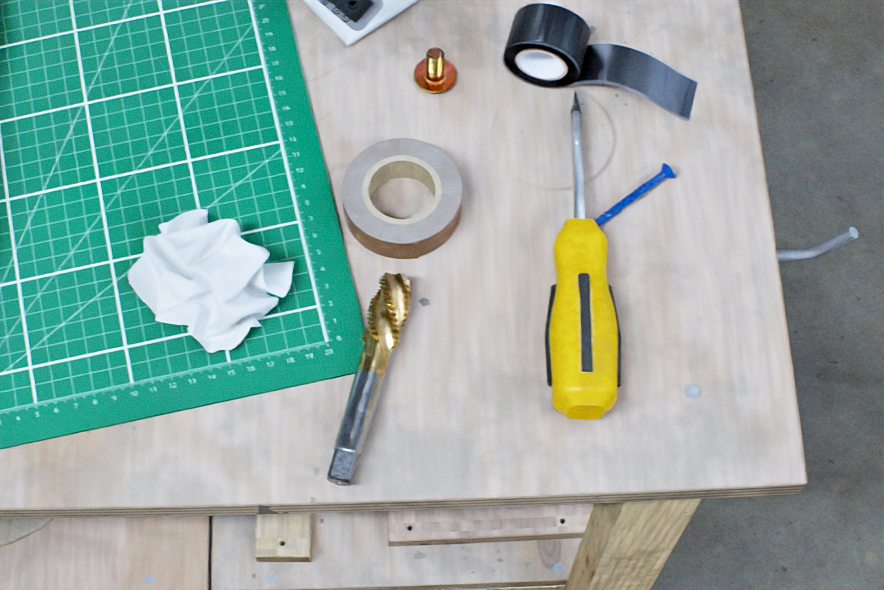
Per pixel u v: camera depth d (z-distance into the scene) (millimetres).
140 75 855
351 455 749
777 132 1767
